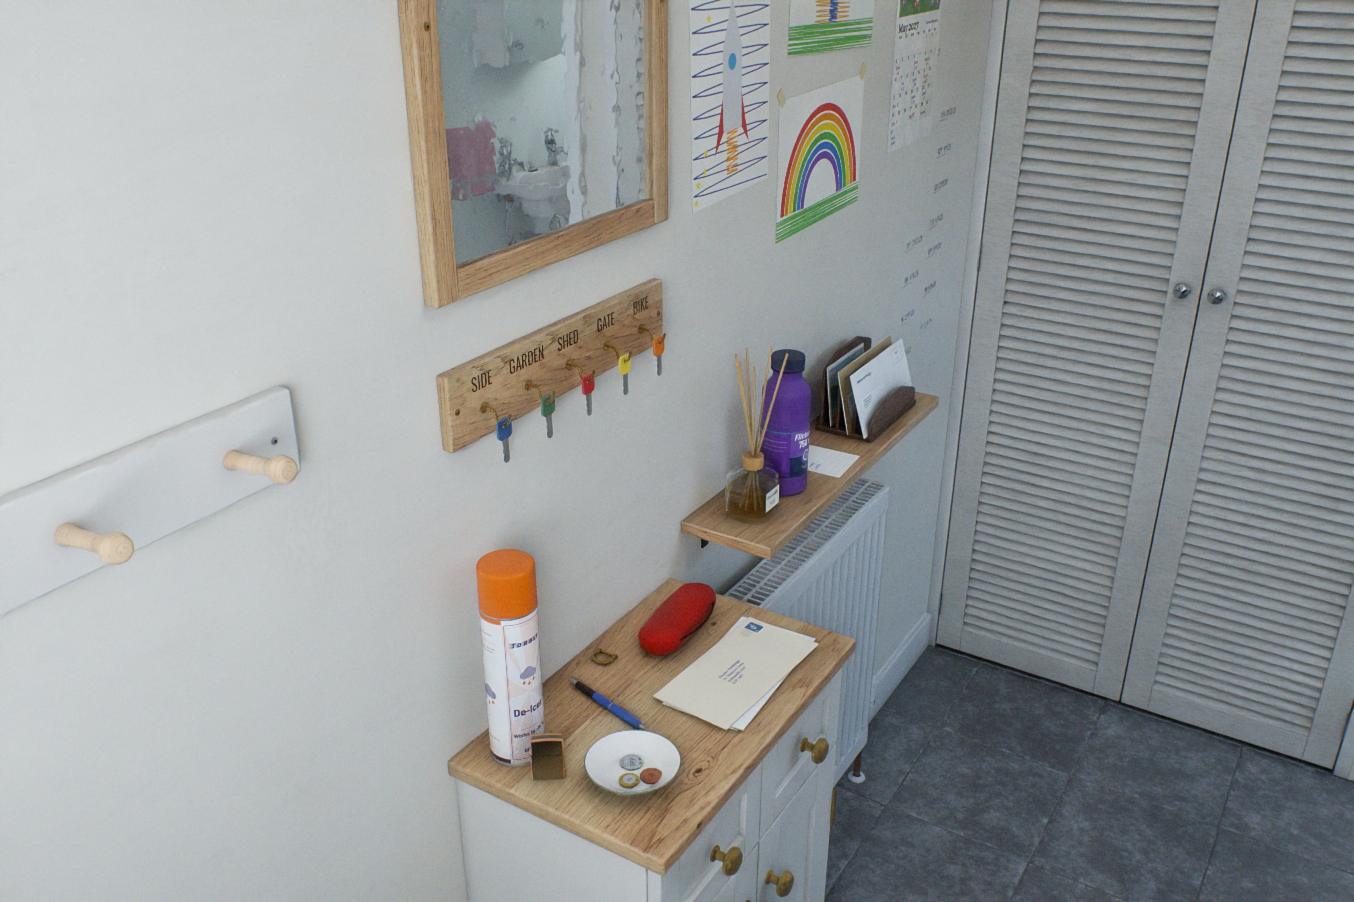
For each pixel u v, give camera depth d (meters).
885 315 2.245
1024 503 2.734
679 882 1.315
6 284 0.800
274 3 0.931
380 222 1.083
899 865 2.317
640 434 1.569
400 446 1.175
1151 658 2.690
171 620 0.983
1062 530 2.697
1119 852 2.349
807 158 1.802
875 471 2.399
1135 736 2.677
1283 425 2.367
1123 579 2.657
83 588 0.905
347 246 1.055
